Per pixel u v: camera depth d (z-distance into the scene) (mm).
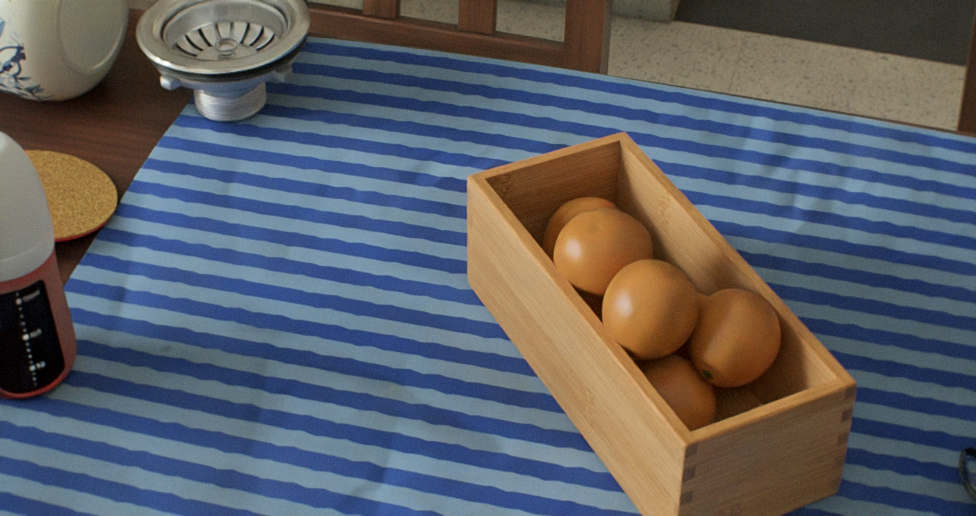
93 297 1122
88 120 1267
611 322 971
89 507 989
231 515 986
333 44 1337
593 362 989
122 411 1047
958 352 1086
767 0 2866
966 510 988
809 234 1171
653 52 2749
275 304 1118
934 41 2784
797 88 2680
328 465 1016
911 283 1135
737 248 1160
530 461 1019
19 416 1042
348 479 1008
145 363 1078
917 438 1031
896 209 1191
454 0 2858
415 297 1124
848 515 986
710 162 1229
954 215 1187
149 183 1209
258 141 1246
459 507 992
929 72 2717
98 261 1149
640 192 1104
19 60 1213
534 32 2788
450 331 1100
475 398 1057
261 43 1273
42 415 1043
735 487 952
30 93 1240
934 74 2714
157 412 1046
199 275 1139
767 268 1145
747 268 1019
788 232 1173
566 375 1028
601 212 1009
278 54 1209
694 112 1273
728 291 985
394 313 1112
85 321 1106
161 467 1013
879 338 1096
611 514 988
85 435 1031
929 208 1192
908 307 1117
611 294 972
